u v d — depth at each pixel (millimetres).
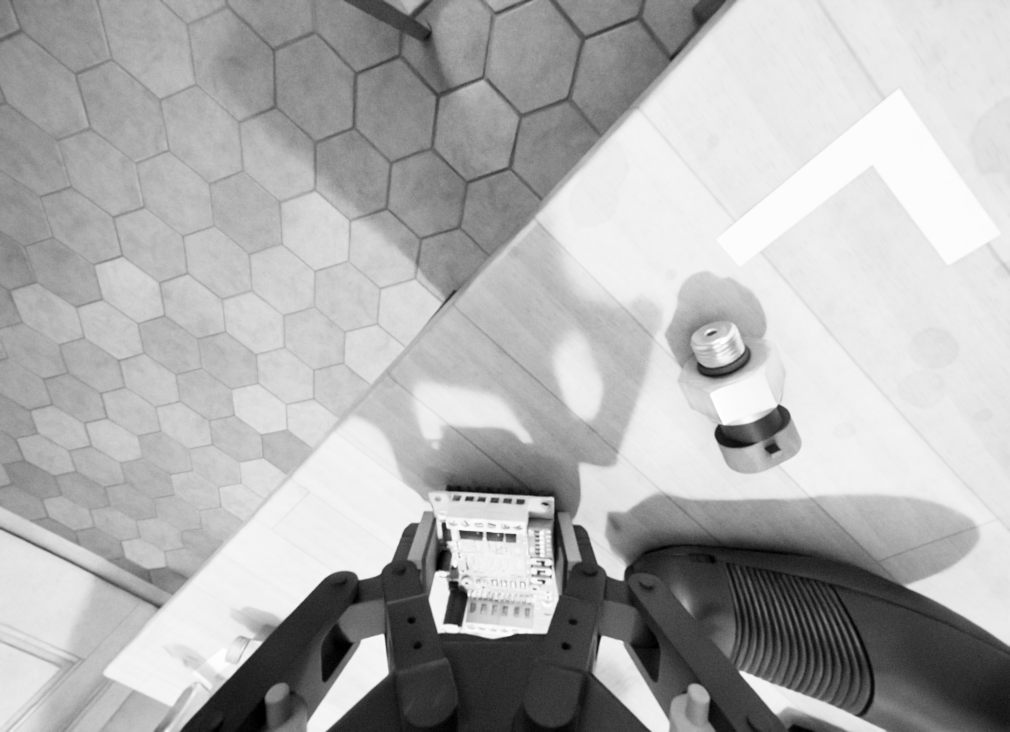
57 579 1689
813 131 123
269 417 1274
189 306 1133
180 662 317
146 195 1009
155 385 1274
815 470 174
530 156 865
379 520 221
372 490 212
